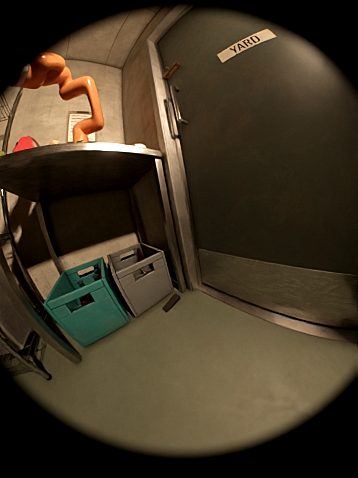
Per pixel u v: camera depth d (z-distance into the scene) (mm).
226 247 437
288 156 192
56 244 477
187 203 497
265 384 107
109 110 560
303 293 233
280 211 256
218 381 161
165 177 463
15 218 263
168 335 351
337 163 102
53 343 139
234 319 368
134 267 438
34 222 365
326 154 117
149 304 494
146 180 616
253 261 361
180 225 494
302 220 215
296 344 172
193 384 164
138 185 724
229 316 389
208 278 578
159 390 148
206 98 267
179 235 514
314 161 147
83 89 156
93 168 338
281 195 242
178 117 336
